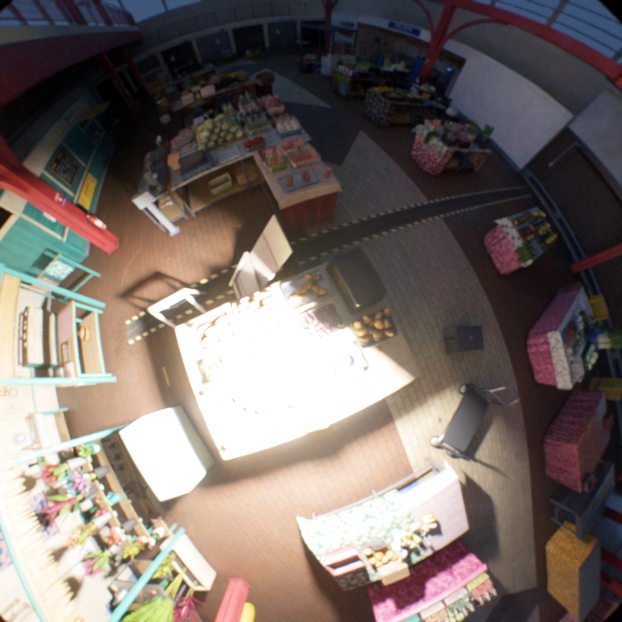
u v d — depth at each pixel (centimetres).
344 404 187.5
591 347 160.7
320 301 210.2
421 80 437.6
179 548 172.5
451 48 280.8
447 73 492.2
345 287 192.1
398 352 198.3
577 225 290.6
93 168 345.2
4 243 136.8
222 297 303.8
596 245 246.9
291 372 182.1
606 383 192.1
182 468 181.9
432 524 146.1
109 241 305.8
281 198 240.3
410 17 403.2
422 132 305.6
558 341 198.3
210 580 160.5
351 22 460.1
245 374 186.1
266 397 189.7
